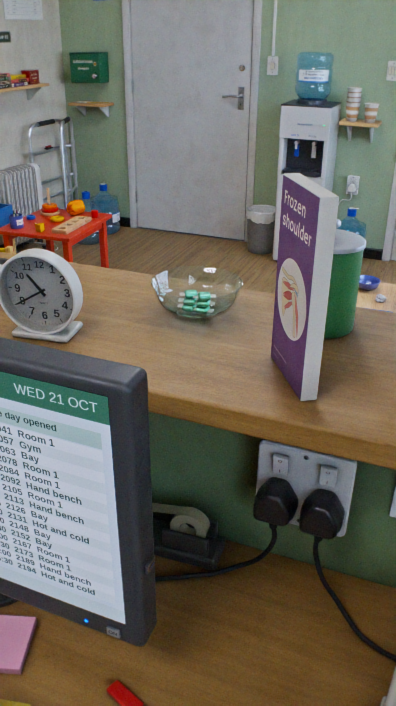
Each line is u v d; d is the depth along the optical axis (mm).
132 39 4241
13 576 688
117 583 619
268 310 833
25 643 746
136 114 4473
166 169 4573
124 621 644
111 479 554
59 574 651
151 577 636
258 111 4133
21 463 594
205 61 4121
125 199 4811
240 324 794
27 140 4306
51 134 4552
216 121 4273
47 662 734
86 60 4289
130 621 640
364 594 829
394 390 651
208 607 810
